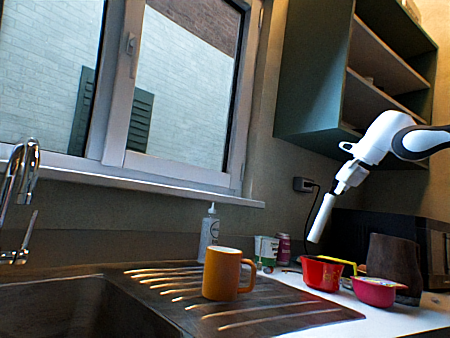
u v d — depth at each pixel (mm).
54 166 852
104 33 981
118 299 633
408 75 1644
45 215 788
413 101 1801
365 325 641
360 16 1551
